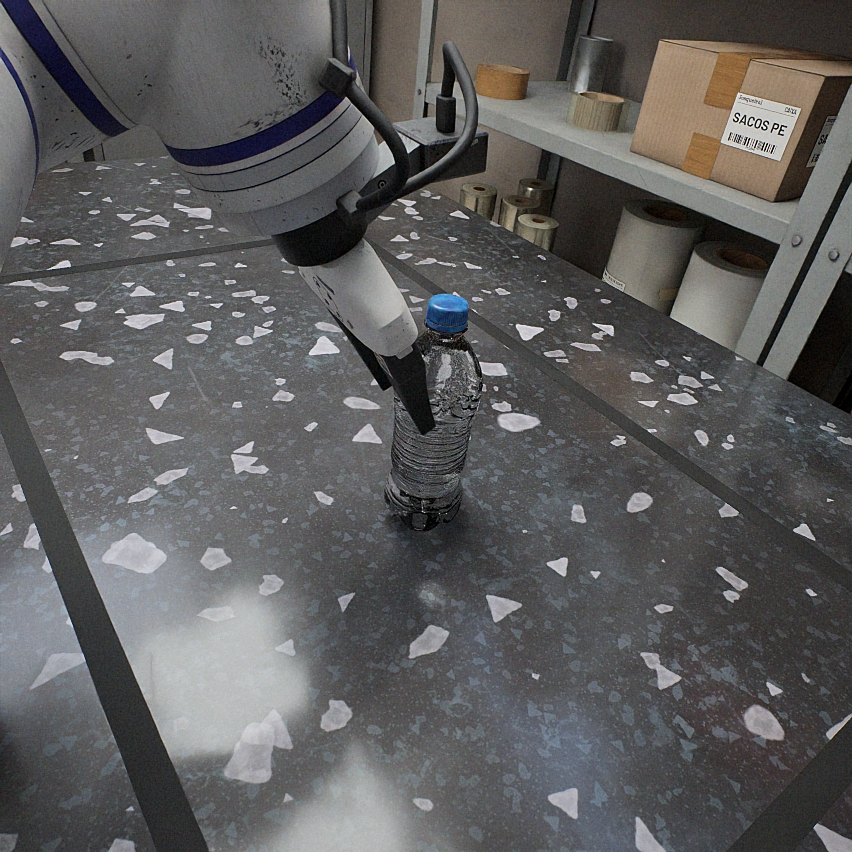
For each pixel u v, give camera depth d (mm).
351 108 303
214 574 501
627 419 728
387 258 1018
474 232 1149
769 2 1196
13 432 606
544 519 587
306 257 359
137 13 239
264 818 369
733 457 692
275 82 271
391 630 477
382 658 458
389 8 2087
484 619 493
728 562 567
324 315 849
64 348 726
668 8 1353
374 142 335
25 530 516
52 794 367
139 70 255
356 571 517
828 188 794
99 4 234
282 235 351
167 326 787
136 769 382
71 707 408
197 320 806
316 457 623
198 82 264
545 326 889
